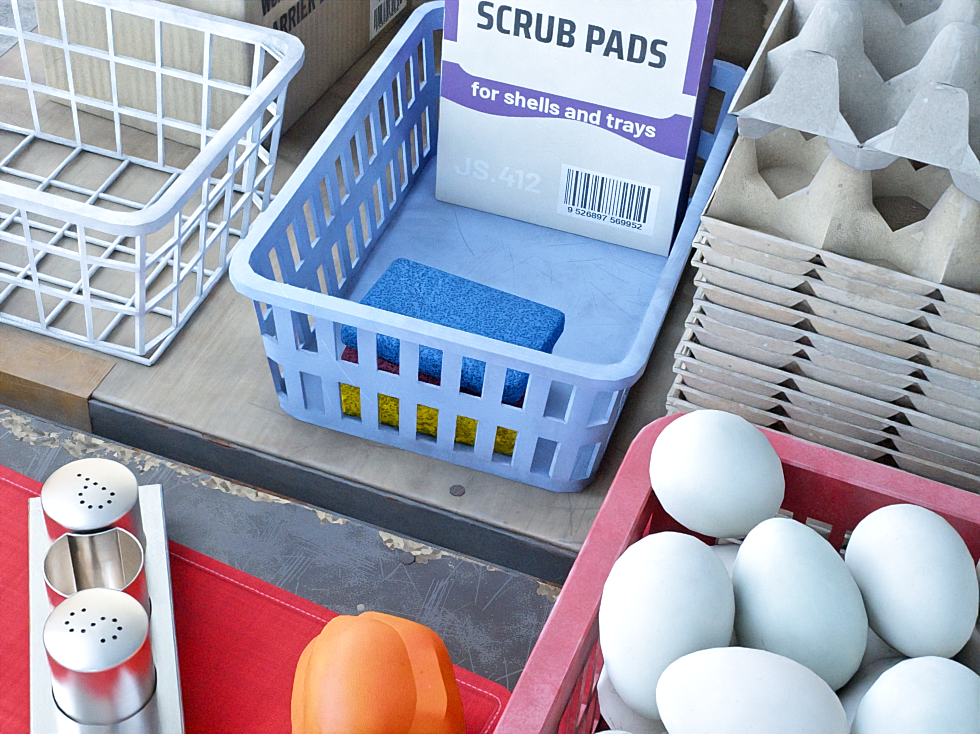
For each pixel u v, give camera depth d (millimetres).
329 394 814
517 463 805
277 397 851
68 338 871
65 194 972
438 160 964
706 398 715
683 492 582
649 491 611
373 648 637
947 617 547
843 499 628
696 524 591
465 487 811
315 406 842
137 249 803
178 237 831
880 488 619
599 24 870
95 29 989
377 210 980
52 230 941
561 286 930
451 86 927
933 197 685
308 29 1016
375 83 904
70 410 853
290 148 1023
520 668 729
